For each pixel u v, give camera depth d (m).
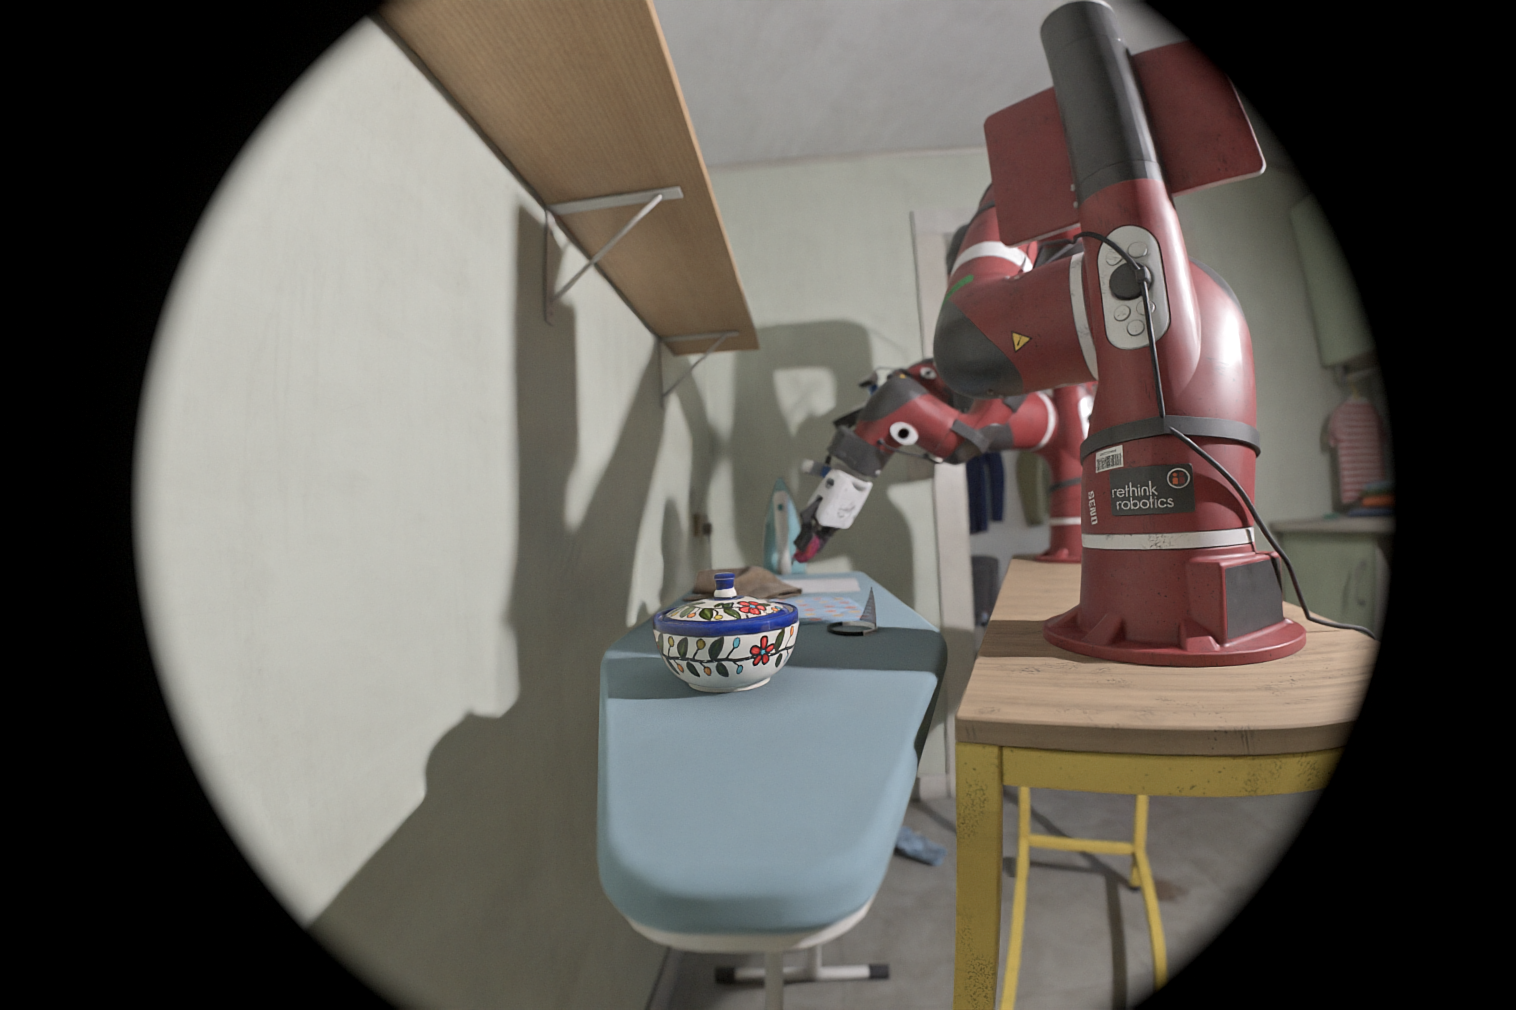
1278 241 1.810
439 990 0.414
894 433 0.910
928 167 1.947
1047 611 0.594
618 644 0.609
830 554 1.930
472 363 0.579
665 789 0.261
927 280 1.916
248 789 0.283
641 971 0.925
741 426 1.976
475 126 0.576
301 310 0.356
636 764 0.292
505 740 0.595
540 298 0.743
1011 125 0.535
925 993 1.007
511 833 0.583
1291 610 0.469
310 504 0.364
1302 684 0.278
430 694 0.480
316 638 0.360
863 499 1.008
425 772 0.459
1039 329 0.528
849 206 1.969
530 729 0.652
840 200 1.973
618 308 1.070
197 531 0.274
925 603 1.895
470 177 0.571
